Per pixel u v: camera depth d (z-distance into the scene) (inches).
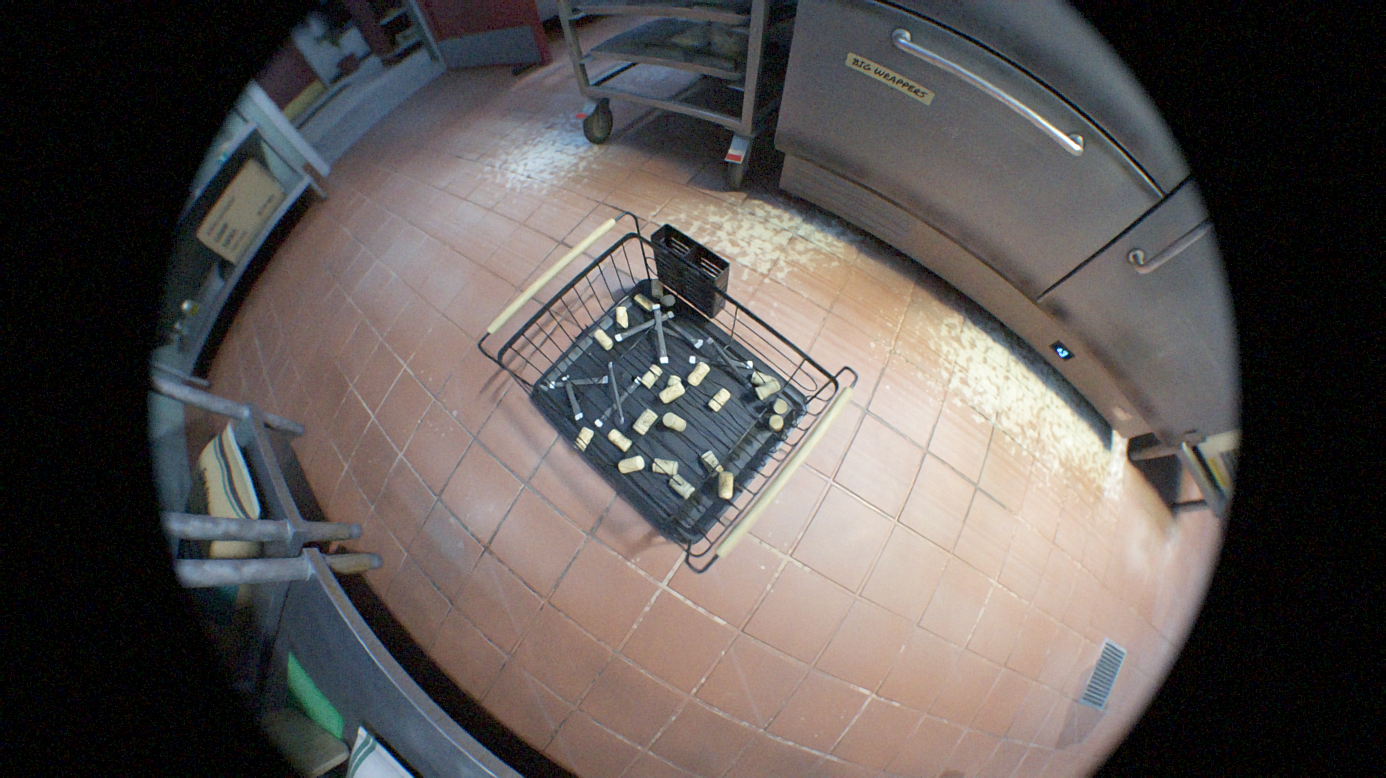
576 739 17.38
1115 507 20.24
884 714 17.36
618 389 23.48
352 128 47.29
